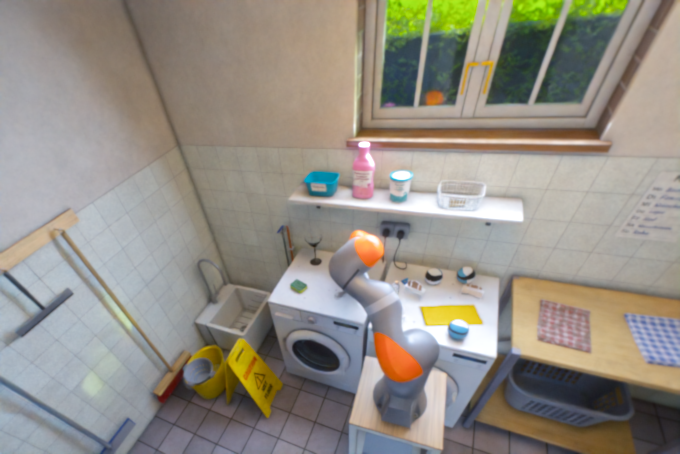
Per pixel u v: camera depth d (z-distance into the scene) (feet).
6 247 4.463
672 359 4.285
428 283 5.947
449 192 5.114
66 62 4.626
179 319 8.052
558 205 4.727
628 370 4.294
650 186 4.142
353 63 4.505
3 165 4.236
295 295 6.231
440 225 5.702
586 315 4.925
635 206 4.356
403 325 5.371
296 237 7.333
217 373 7.670
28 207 4.596
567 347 4.634
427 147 4.788
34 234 4.694
